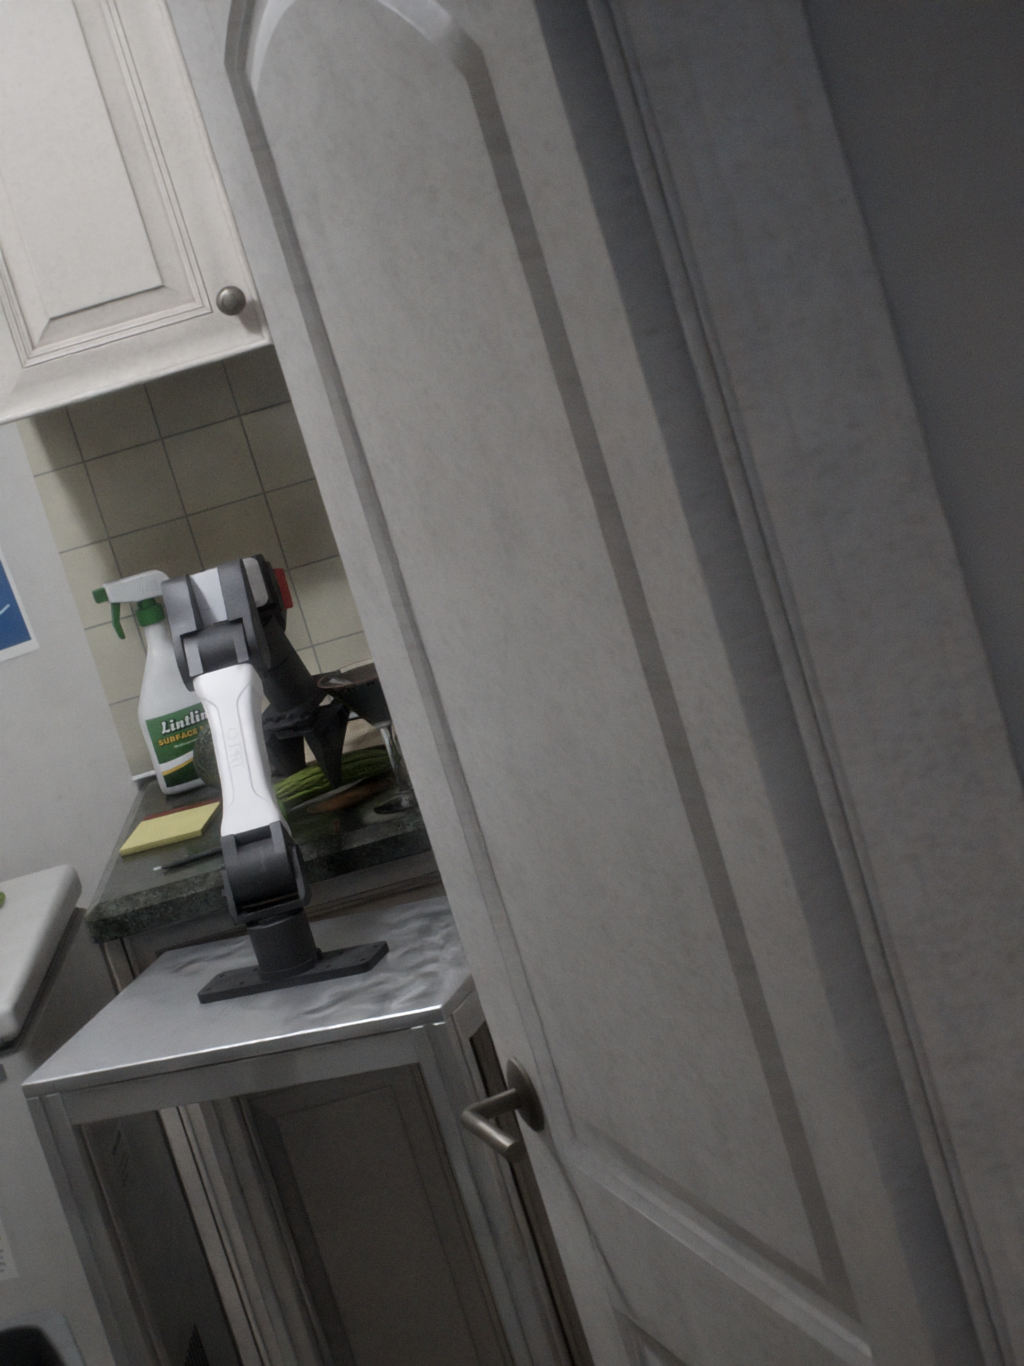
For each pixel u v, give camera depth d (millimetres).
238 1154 4437
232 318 4526
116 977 4456
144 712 4830
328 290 2876
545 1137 3146
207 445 4901
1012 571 2162
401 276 2677
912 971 2201
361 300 2798
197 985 4253
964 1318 2387
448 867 3140
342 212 2764
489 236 2455
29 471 4921
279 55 2778
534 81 2262
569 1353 4552
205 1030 4073
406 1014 3921
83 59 4465
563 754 2708
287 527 4921
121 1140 4748
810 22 2101
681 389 2267
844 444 2131
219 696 4236
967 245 2125
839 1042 2344
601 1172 3026
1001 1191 2224
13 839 5024
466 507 2724
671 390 2266
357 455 2979
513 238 2409
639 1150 2886
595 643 2543
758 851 2364
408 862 4424
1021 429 2146
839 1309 2569
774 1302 2683
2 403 4554
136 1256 4646
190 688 4281
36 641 4966
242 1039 4001
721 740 2357
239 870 4140
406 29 2469
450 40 2402
